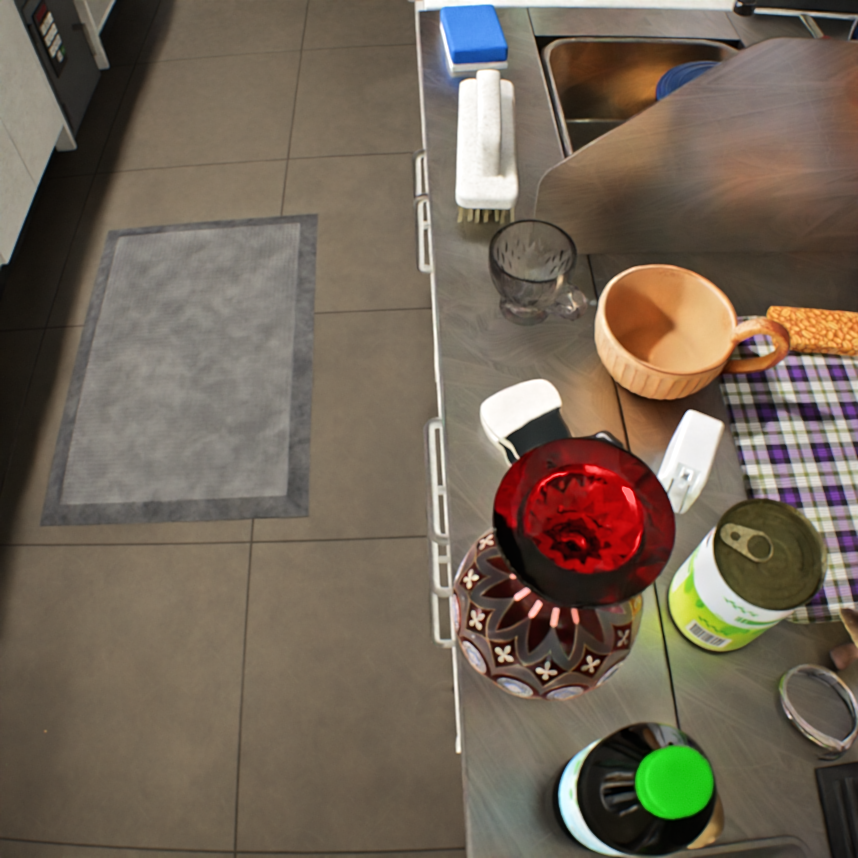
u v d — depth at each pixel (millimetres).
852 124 579
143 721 1316
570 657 463
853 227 686
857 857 423
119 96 2354
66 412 1680
